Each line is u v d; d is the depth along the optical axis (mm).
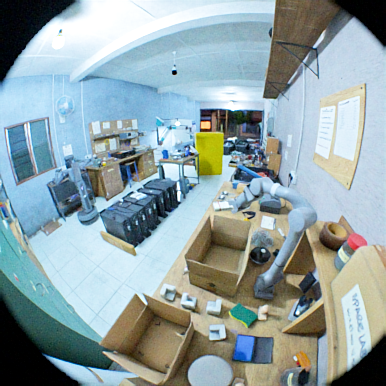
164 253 1842
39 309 239
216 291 591
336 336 131
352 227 394
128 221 1670
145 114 4627
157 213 2553
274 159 2156
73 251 1616
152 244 1980
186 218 2587
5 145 948
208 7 843
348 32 195
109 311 1002
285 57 843
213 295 585
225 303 545
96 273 1390
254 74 3248
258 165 2884
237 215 1190
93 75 2297
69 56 1150
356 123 370
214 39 1663
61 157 2253
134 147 4298
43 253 1388
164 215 2607
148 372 192
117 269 1514
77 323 531
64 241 1750
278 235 948
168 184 2743
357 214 377
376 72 172
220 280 536
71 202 2359
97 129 3010
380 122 235
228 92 5875
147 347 336
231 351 341
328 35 351
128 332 309
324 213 662
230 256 801
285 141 1921
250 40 1583
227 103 8403
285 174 1797
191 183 4023
